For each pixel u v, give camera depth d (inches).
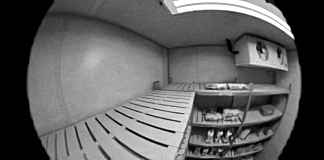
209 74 40.67
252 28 9.69
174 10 10.31
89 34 9.79
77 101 8.83
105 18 11.31
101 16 9.95
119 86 19.49
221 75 37.46
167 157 4.99
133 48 23.45
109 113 12.78
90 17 8.16
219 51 35.60
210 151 29.72
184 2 7.90
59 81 5.12
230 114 23.93
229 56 33.27
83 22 7.18
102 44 13.61
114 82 17.99
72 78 7.98
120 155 4.62
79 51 8.70
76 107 8.41
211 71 39.87
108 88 16.34
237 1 3.50
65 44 5.16
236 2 3.83
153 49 34.54
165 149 6.00
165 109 15.19
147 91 31.46
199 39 31.42
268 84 18.65
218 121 26.62
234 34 18.77
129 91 22.88
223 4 5.81
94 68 12.70
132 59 23.55
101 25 11.79
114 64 17.70
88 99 11.33
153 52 34.67
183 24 19.84
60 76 5.33
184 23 19.20
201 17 14.87
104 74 15.23
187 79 46.99
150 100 20.59
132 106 16.81
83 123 7.56
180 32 25.74
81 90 9.92
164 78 45.92
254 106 25.80
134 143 6.64
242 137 20.64
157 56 38.13
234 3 4.29
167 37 30.67
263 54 11.81
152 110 14.96
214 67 38.69
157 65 38.40
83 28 7.85
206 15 13.48
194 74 44.63
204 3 7.21
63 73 5.96
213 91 24.74
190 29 22.80
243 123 19.10
